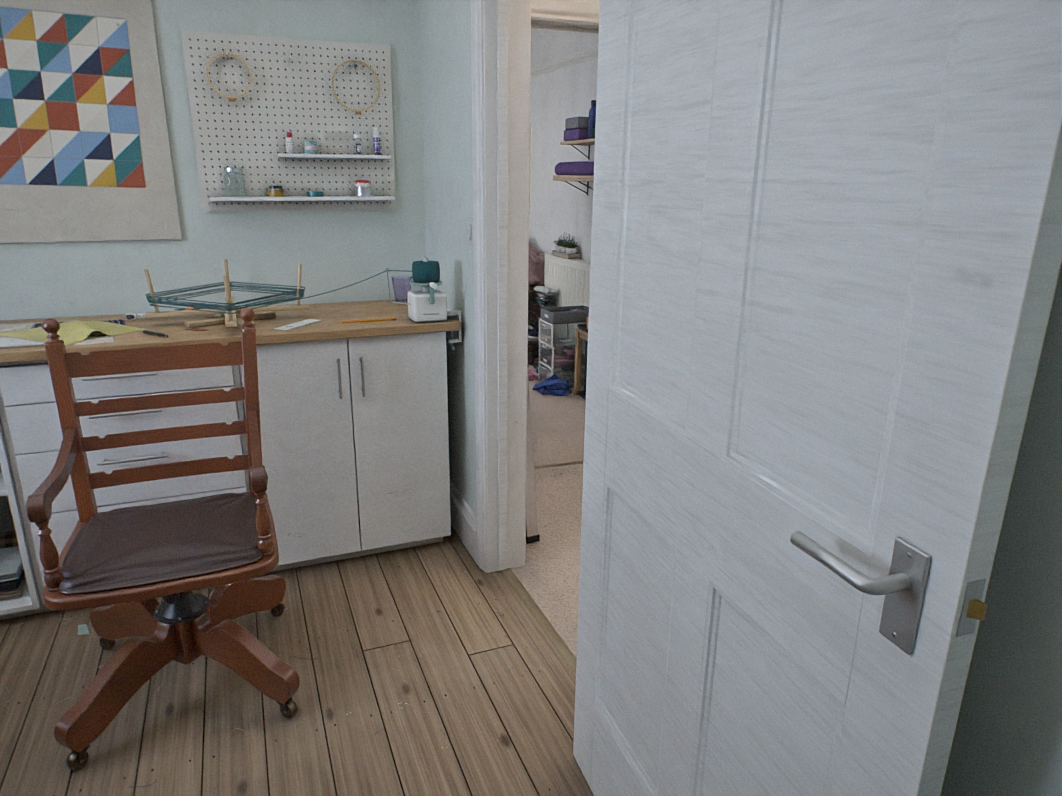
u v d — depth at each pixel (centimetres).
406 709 196.5
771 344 93.8
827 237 82.5
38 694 201.2
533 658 217.7
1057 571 73.6
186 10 247.1
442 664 214.7
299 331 236.3
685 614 119.4
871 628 79.5
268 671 189.0
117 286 262.8
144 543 182.1
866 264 77.3
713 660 113.9
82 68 239.8
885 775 79.4
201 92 253.8
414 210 294.2
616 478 141.0
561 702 199.6
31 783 171.9
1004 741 81.0
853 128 77.4
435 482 271.5
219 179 263.5
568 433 407.7
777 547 94.3
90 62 240.1
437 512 275.4
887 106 72.9
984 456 64.6
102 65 241.5
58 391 196.8
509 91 218.3
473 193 229.7
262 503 180.2
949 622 69.7
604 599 154.0
